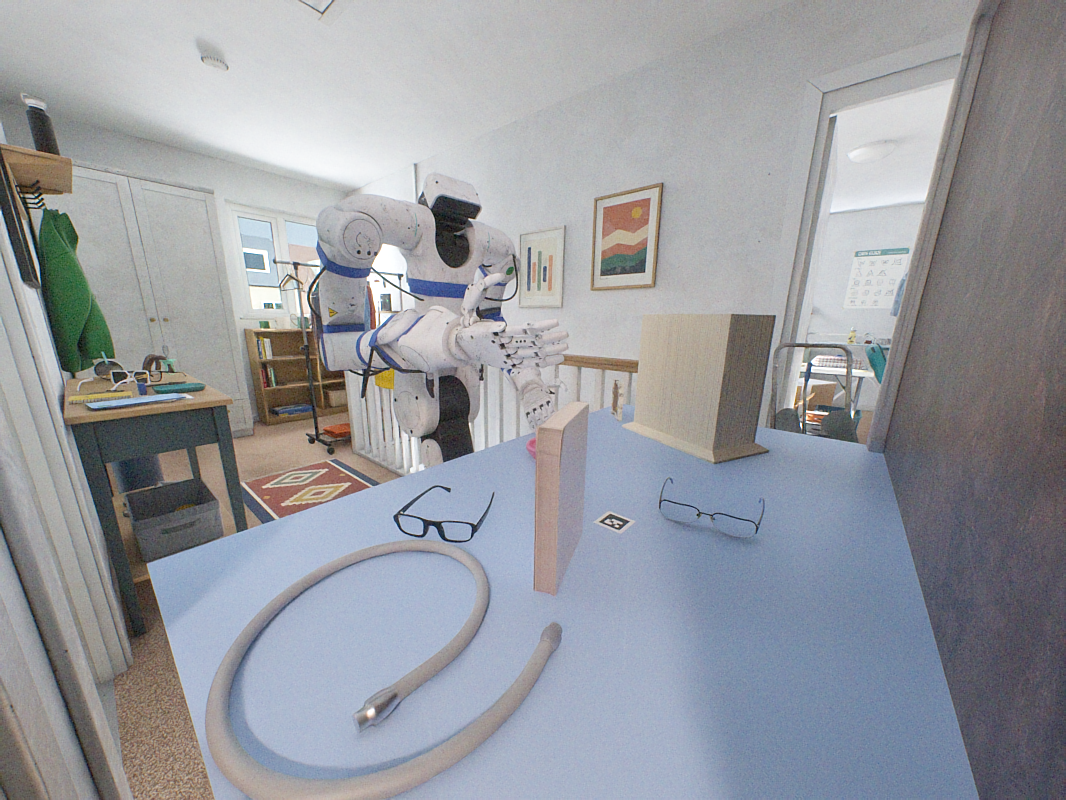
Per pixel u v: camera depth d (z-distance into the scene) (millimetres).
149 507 1568
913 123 2587
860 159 2980
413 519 545
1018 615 234
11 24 1833
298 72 2158
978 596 288
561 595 400
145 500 1556
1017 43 496
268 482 2485
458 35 1854
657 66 2006
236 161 3430
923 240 783
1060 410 235
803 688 303
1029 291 312
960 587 322
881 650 339
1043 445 246
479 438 3506
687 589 412
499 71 2119
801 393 4165
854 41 1528
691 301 2102
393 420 2590
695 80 1906
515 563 451
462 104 2452
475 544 488
